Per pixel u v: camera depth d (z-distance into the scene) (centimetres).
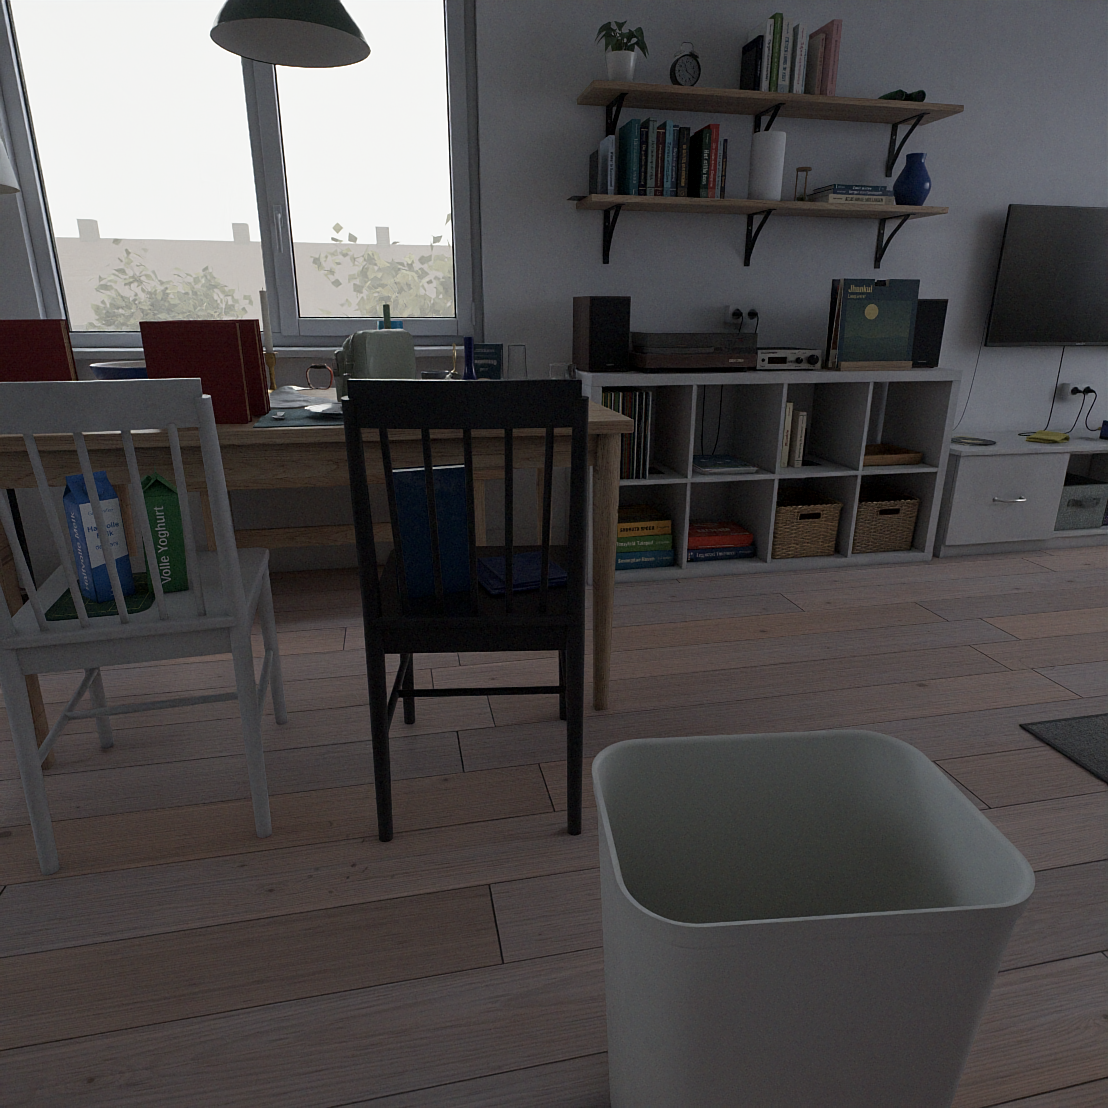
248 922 127.4
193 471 157.1
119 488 223.3
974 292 324.4
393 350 195.9
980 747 179.5
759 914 97.9
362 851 144.2
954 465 304.4
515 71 262.0
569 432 167.5
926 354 296.5
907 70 290.0
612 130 269.1
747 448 307.2
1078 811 156.7
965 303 325.1
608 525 179.1
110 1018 110.1
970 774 169.0
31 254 250.8
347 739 181.6
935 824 83.6
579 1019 110.3
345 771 169.1
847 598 272.0
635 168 262.2
